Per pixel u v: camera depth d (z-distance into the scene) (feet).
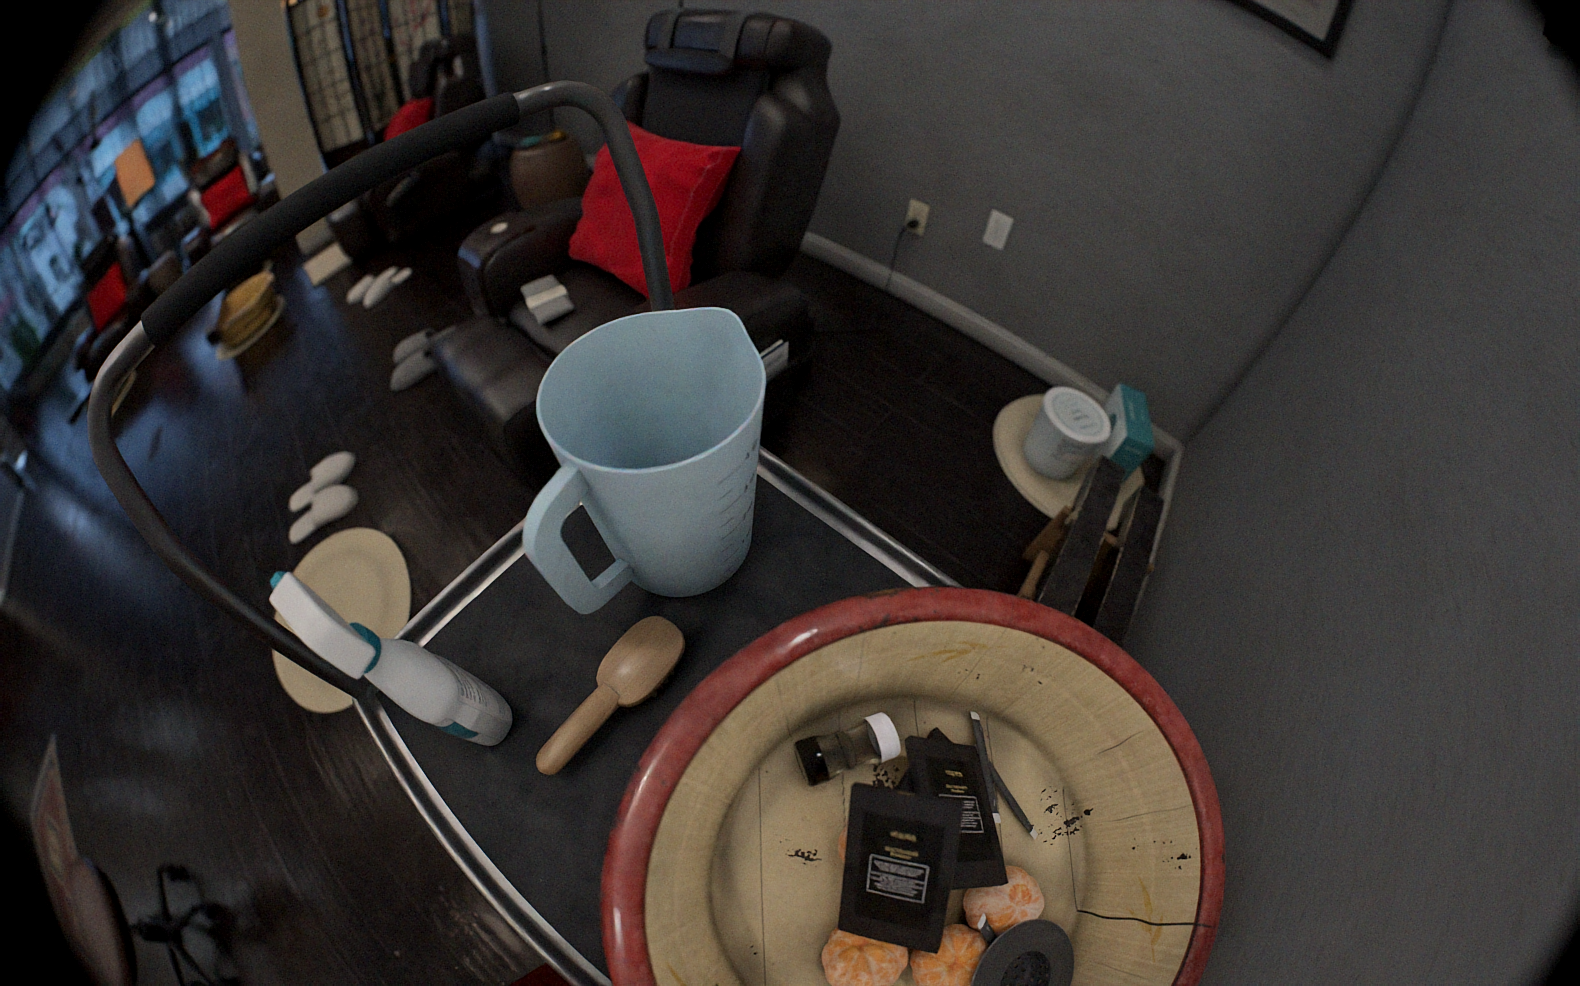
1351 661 1.095
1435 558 0.861
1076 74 2.982
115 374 0.363
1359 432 1.603
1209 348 3.807
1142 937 0.871
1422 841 0.435
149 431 3.423
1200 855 0.875
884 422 4.604
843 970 0.908
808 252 6.161
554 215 3.834
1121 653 1.164
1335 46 1.366
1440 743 0.549
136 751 1.468
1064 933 0.991
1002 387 5.088
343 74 4.361
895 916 0.960
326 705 2.527
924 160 4.439
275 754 2.187
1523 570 0.448
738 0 4.026
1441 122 0.869
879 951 0.934
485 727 1.226
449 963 1.797
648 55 2.899
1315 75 1.664
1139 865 1.035
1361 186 1.944
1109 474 3.515
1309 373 2.381
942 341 5.398
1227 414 3.715
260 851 1.701
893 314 5.576
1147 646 2.898
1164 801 1.040
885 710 1.486
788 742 1.400
